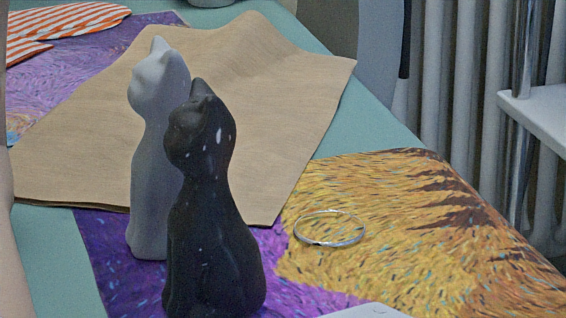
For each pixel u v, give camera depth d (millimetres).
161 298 576
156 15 1009
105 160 732
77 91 834
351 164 739
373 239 651
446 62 1667
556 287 609
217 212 550
